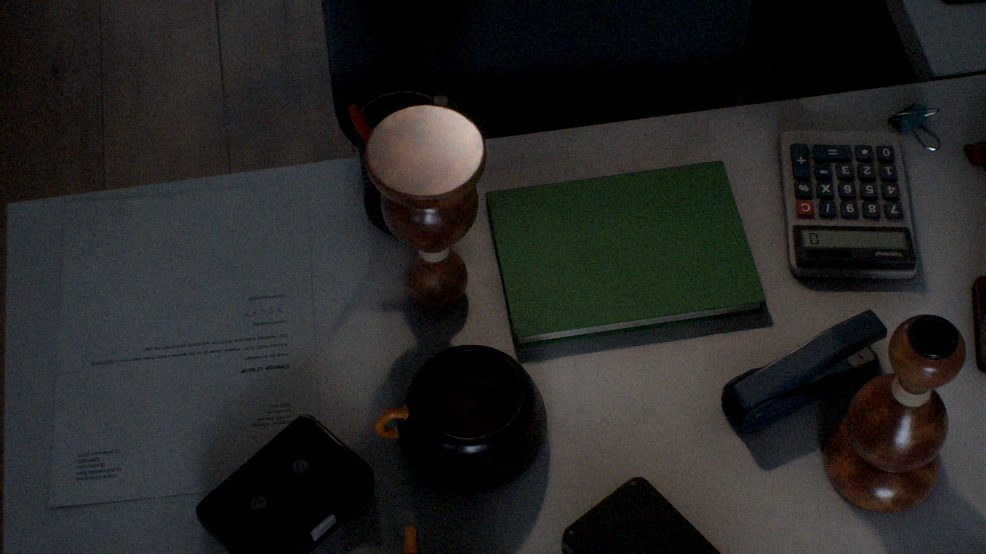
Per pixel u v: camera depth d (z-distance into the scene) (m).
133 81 2.377
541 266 1.272
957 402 1.225
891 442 1.109
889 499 1.159
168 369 1.234
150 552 1.148
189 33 2.433
